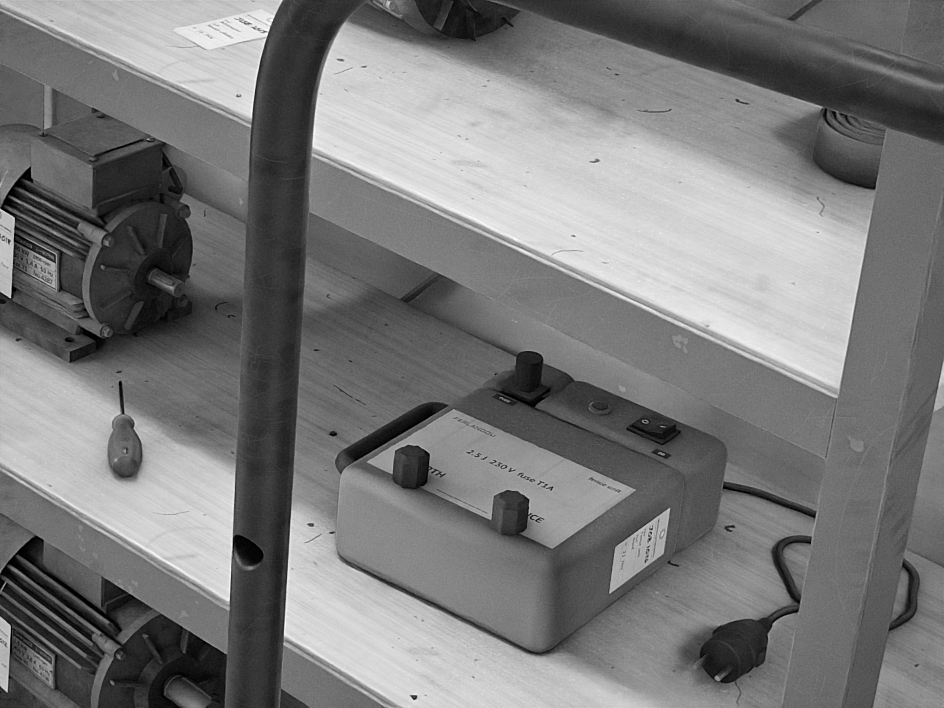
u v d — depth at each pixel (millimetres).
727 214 1603
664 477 1907
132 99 1739
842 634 1470
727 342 1461
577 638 1859
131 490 1982
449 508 1842
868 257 1368
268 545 1282
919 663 1869
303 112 1165
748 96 1775
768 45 1005
